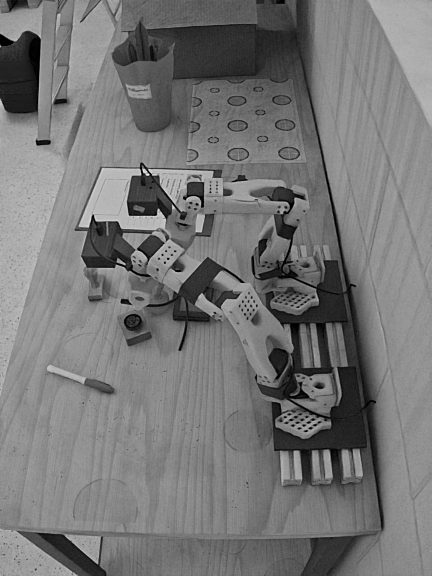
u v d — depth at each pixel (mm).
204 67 1578
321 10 1254
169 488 837
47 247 1180
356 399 881
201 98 1530
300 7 1651
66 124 3004
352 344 991
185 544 1411
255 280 1004
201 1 1335
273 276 947
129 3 1340
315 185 1270
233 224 1198
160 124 1421
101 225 799
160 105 1370
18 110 3084
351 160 1017
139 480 846
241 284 747
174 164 1341
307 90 1543
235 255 1140
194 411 921
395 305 750
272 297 1021
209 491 831
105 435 898
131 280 818
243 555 1386
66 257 1158
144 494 831
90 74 3367
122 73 1282
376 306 860
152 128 1423
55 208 1260
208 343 1006
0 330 2110
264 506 812
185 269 762
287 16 1887
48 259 1157
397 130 705
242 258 1134
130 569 1370
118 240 811
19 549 1570
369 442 870
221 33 1492
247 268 1116
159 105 1367
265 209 829
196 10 1331
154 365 981
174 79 1608
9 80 2899
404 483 694
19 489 839
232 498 823
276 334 776
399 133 697
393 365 761
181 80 1604
